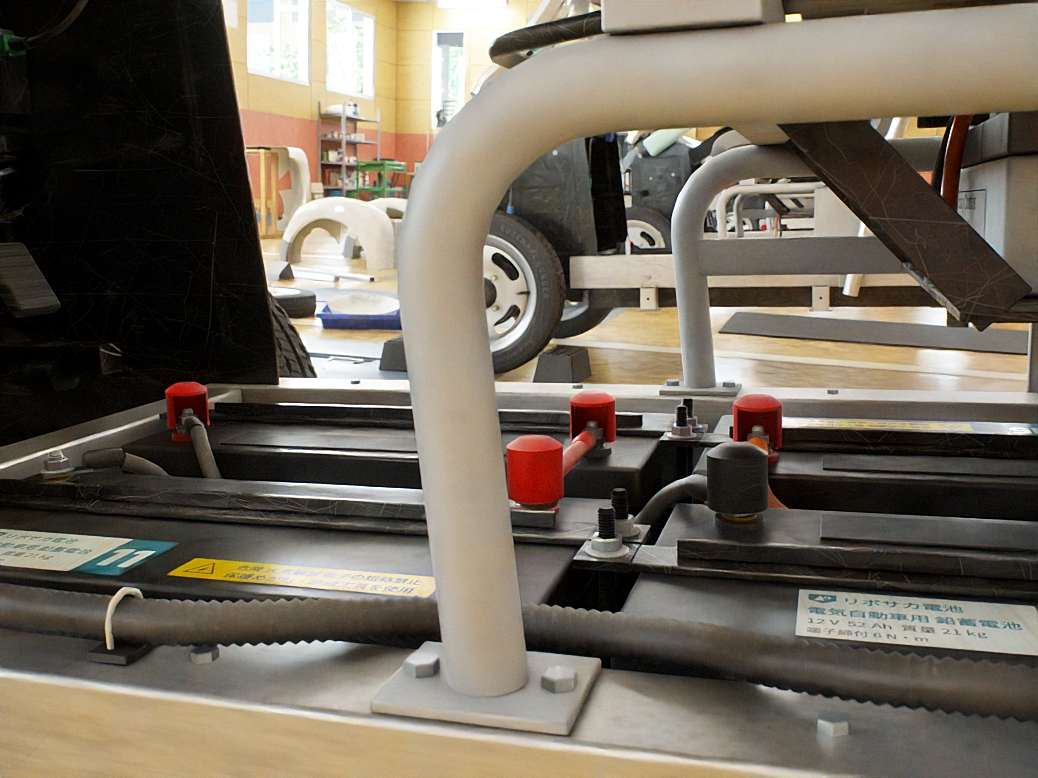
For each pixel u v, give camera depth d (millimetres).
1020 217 388
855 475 564
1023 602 379
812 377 3101
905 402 745
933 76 239
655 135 5126
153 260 921
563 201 2982
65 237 944
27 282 788
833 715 283
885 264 748
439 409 288
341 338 3561
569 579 438
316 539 481
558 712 289
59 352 830
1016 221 388
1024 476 548
